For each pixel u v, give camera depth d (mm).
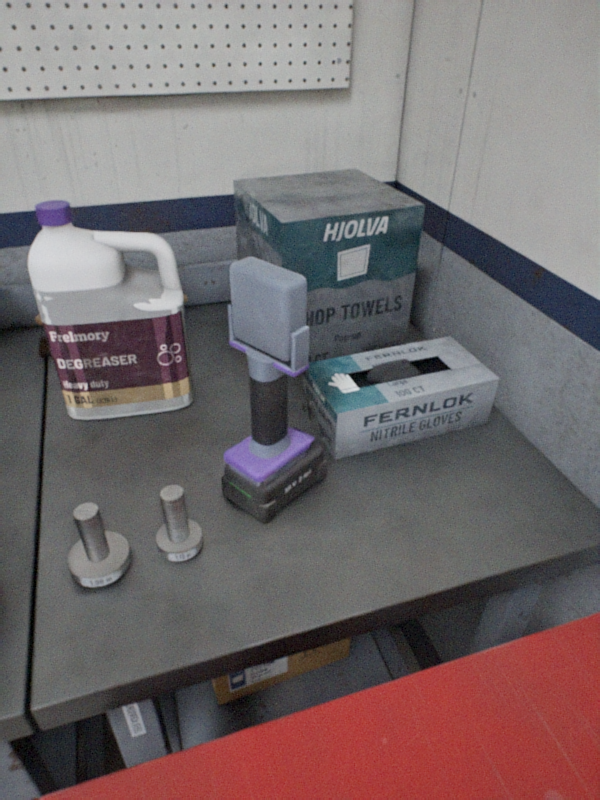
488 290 912
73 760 1097
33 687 508
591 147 673
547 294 786
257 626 558
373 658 1270
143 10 833
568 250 736
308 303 861
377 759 450
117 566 590
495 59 803
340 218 802
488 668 512
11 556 624
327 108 1016
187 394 839
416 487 717
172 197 1019
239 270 548
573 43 671
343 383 765
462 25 858
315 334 898
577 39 665
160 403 827
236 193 940
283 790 432
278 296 524
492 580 616
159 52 868
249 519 671
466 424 810
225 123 978
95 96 897
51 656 531
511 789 434
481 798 429
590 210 691
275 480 653
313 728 468
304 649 575
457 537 652
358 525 665
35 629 555
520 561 625
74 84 858
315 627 560
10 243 978
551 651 525
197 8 852
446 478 731
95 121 916
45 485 713
